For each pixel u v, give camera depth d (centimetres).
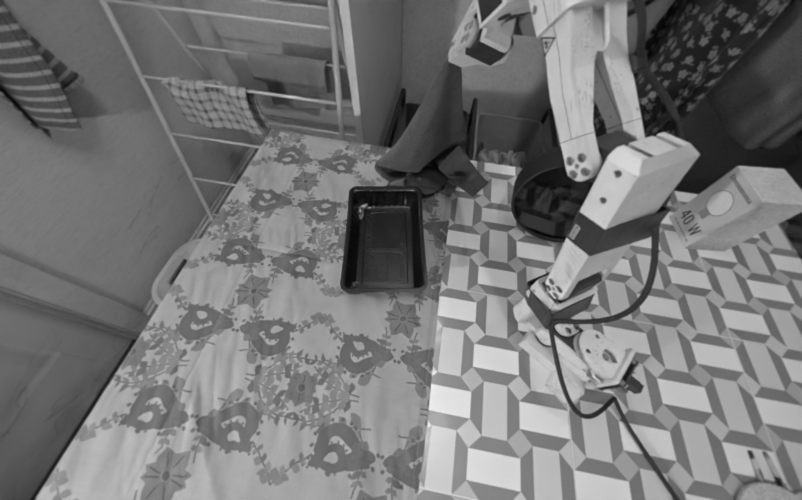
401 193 45.3
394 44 92.1
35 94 64.9
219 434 30.8
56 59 69.5
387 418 32.1
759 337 38.2
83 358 100.7
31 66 61.8
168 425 31.1
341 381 33.8
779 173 37.8
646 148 17.6
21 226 73.8
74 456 29.1
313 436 31.0
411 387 33.7
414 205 45.6
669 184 19.1
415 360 35.2
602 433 32.1
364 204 46.3
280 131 54.7
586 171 20.1
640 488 29.8
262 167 50.0
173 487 28.5
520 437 31.7
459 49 27.7
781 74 68.2
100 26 83.1
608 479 30.1
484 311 38.7
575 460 30.8
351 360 35.0
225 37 113.7
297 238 43.4
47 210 78.3
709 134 113.2
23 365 85.4
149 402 32.1
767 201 35.3
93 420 30.7
